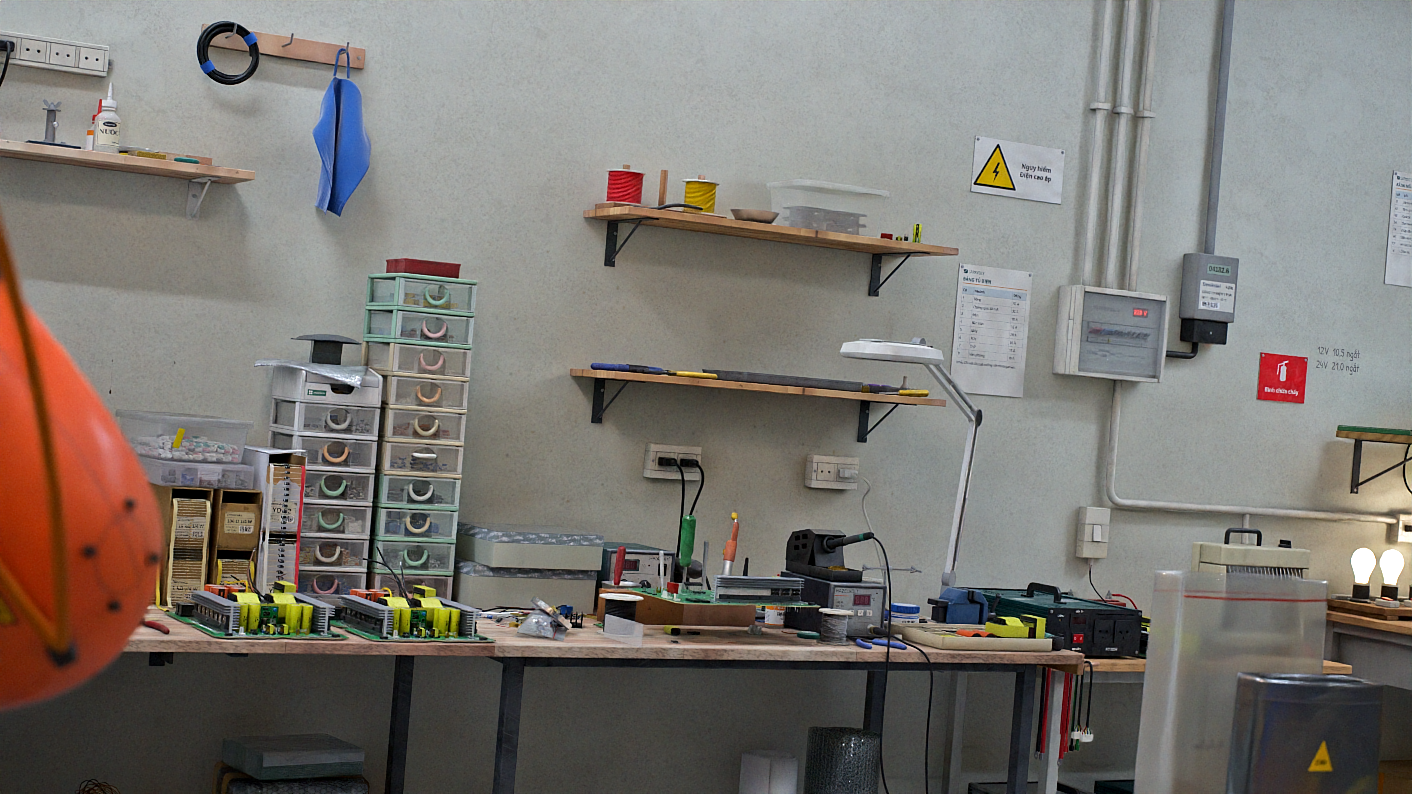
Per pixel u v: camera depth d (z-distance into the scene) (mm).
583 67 4284
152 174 3859
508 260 4221
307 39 4007
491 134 4194
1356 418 5350
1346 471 5340
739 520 4499
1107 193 4940
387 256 4100
